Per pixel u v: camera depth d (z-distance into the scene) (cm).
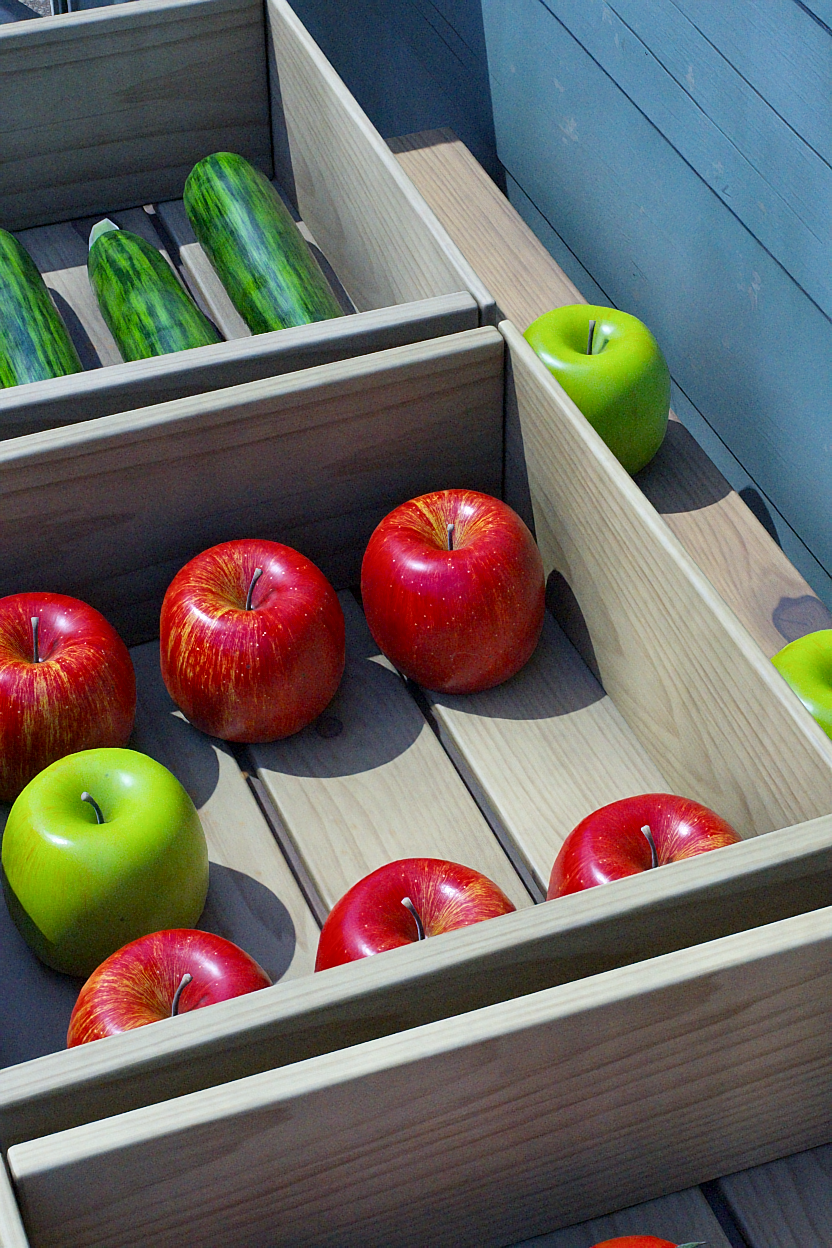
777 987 77.9
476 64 137.8
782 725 85.7
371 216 116.3
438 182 133.7
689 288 117.9
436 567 98.1
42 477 97.1
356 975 76.1
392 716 101.0
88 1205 72.6
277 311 116.1
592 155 125.3
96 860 86.6
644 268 122.4
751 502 117.6
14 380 112.7
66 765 89.8
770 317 110.5
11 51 122.2
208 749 99.7
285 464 101.3
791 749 85.5
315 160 123.5
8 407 98.5
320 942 85.2
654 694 96.4
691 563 90.7
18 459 96.2
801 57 101.7
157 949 83.1
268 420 99.6
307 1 165.8
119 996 81.7
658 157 117.9
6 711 93.5
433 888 85.4
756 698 87.2
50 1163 71.0
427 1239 79.7
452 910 84.8
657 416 111.2
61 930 87.9
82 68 124.1
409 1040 74.2
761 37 104.6
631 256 123.5
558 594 103.9
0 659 94.1
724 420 117.5
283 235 119.6
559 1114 78.0
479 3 135.3
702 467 114.6
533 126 131.9
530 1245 81.9
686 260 117.5
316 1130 74.1
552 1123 78.2
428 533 100.6
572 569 101.6
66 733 94.1
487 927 77.5
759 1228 82.3
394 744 99.7
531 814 96.7
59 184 127.7
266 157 131.0
